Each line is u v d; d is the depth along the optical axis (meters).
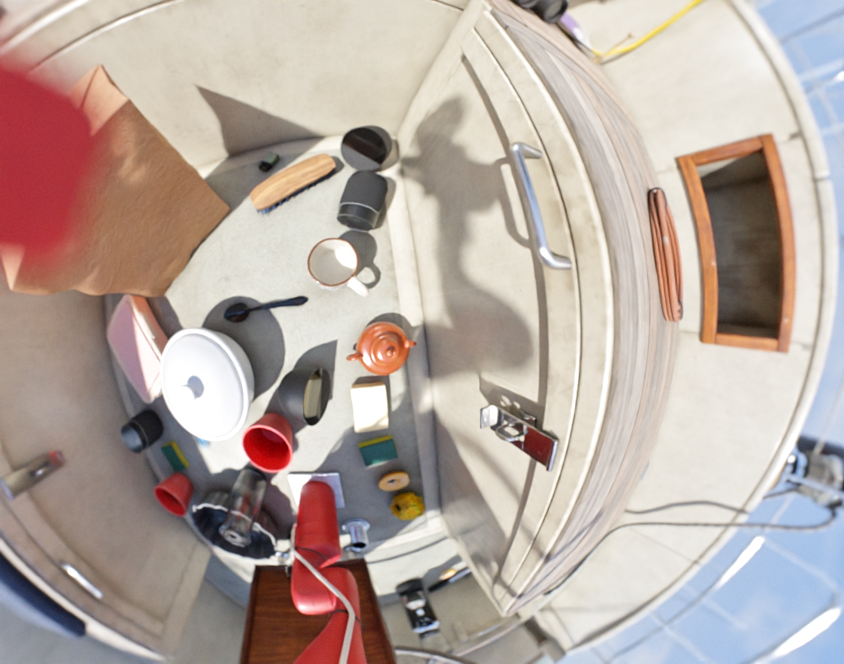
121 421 0.272
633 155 0.132
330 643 0.084
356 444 0.503
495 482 0.311
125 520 0.153
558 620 0.344
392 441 0.502
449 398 0.450
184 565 0.240
